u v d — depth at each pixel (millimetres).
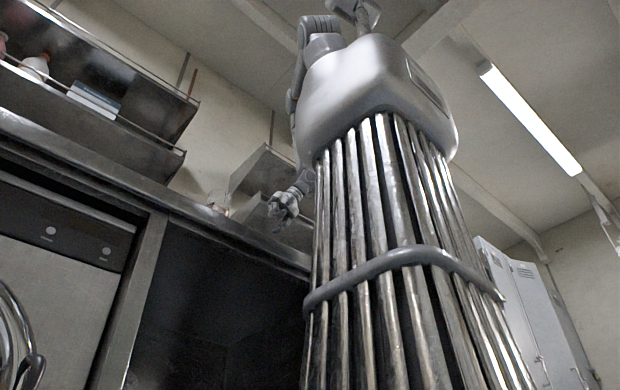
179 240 1031
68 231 804
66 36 1428
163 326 1421
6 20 1383
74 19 1863
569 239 3474
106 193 849
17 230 743
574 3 2139
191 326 1424
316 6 2135
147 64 2047
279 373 1263
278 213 1375
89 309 765
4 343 619
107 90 1596
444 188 884
